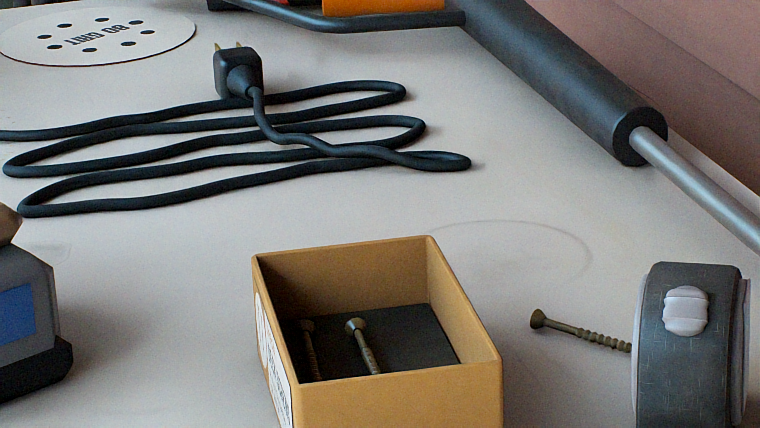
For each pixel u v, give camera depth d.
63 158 1.019
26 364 0.761
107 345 0.808
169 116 1.067
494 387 0.684
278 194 0.959
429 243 0.784
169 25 1.234
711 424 0.673
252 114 1.072
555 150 1.000
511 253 0.879
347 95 1.095
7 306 0.749
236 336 0.811
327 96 1.095
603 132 0.969
